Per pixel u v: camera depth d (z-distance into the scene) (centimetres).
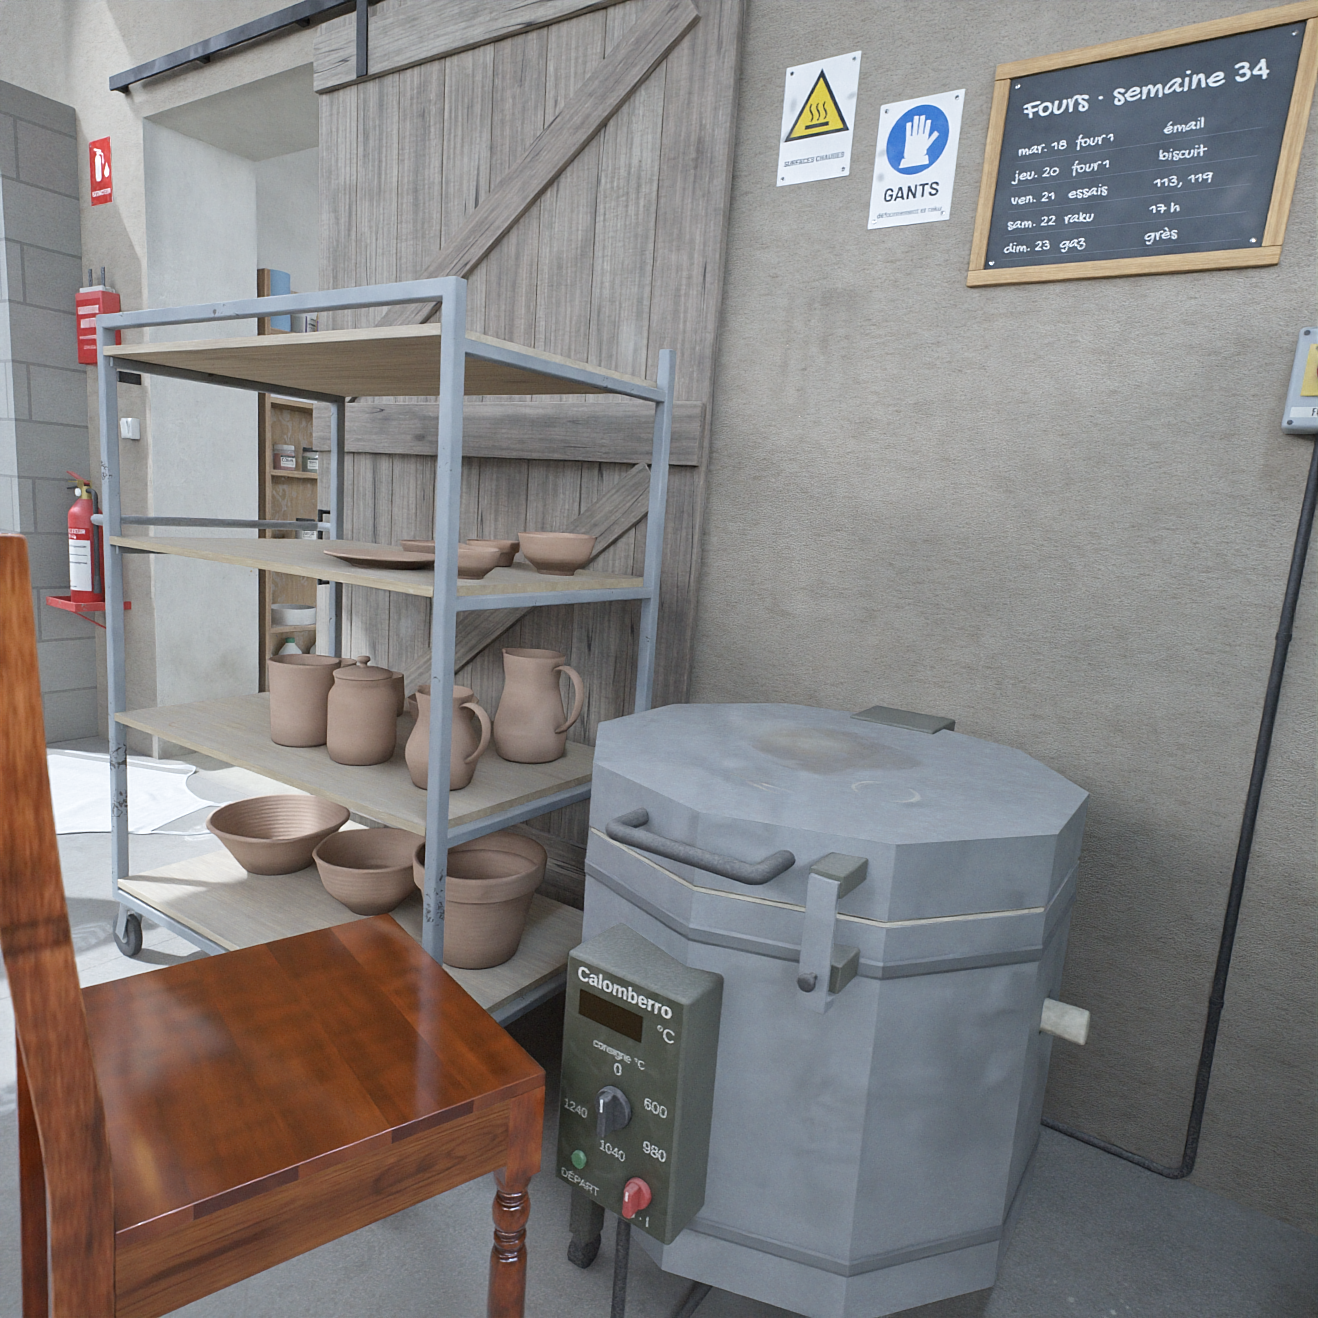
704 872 95.9
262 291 348.2
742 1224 100.2
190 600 338.4
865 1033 93.2
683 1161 95.3
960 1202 101.2
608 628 206.3
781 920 94.1
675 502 192.9
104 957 199.2
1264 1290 133.1
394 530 244.5
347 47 233.7
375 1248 128.3
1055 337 152.8
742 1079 97.9
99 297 316.8
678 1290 124.9
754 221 181.8
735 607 192.5
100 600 334.2
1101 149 146.1
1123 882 154.8
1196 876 148.6
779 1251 99.1
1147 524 147.8
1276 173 133.7
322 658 182.8
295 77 262.8
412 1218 133.9
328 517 259.9
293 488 396.9
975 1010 97.0
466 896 161.2
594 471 204.4
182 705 200.1
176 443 325.8
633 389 160.2
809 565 181.9
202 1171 80.3
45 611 340.2
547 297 207.3
